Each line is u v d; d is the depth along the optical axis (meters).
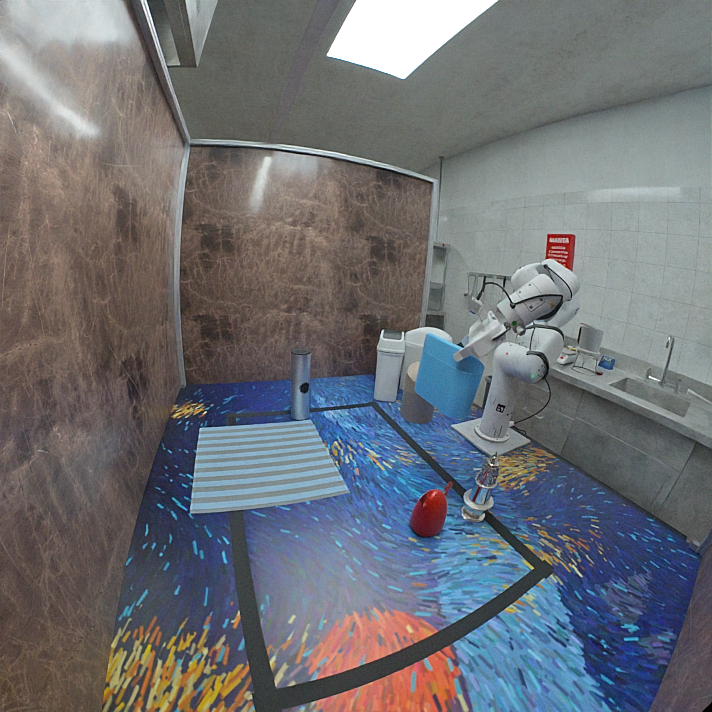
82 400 0.307
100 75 0.203
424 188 1.224
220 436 0.767
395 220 1.220
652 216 1.019
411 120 2.044
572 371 1.216
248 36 0.998
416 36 0.981
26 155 0.137
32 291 0.194
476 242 2.573
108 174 0.330
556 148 1.548
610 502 0.502
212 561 0.381
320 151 0.994
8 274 0.152
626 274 1.262
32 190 0.162
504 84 1.254
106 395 0.392
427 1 0.711
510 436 0.852
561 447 1.198
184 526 0.440
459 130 2.069
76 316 0.298
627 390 1.173
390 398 1.098
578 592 0.300
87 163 0.257
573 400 1.153
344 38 1.052
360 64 1.304
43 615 0.109
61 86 0.144
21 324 0.178
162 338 0.798
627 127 0.982
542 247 1.876
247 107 1.863
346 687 0.207
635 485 0.784
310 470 0.676
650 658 0.140
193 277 0.980
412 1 0.727
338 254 1.172
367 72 1.410
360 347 1.332
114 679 0.140
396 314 1.356
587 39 0.628
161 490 0.515
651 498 0.699
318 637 0.280
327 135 2.503
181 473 0.585
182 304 0.990
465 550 0.445
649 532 0.371
